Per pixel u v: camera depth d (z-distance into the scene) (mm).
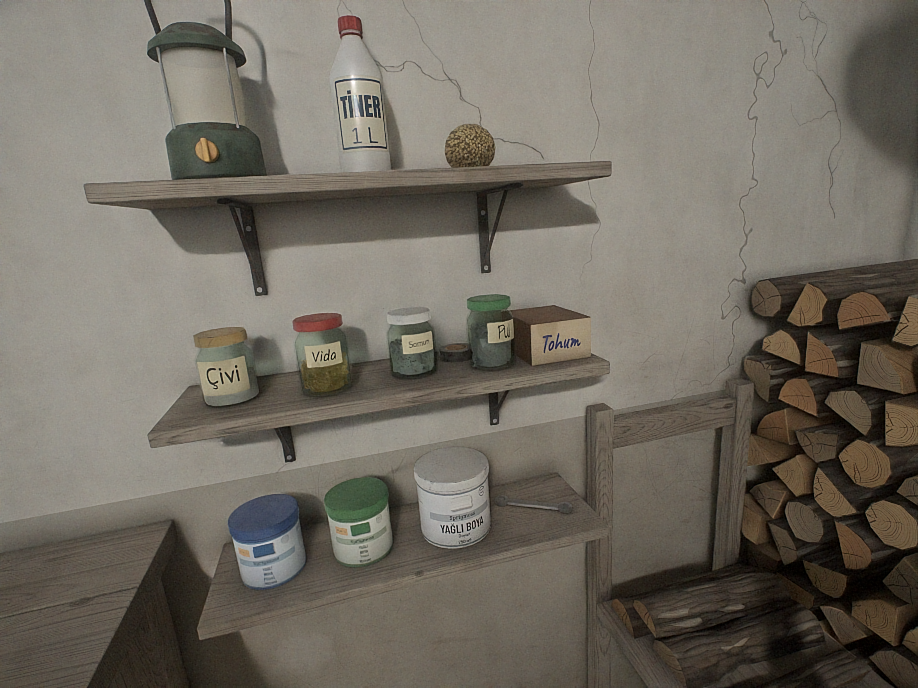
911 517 824
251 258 767
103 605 680
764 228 1087
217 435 662
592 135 931
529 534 877
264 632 984
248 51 752
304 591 777
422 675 1115
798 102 1037
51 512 826
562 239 963
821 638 940
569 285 990
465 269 924
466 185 712
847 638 968
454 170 667
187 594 923
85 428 811
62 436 804
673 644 913
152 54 619
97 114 719
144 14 707
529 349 806
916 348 845
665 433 1024
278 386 796
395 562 829
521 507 960
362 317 892
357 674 1067
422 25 809
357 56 671
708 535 1260
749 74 991
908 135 1137
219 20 733
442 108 847
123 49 710
